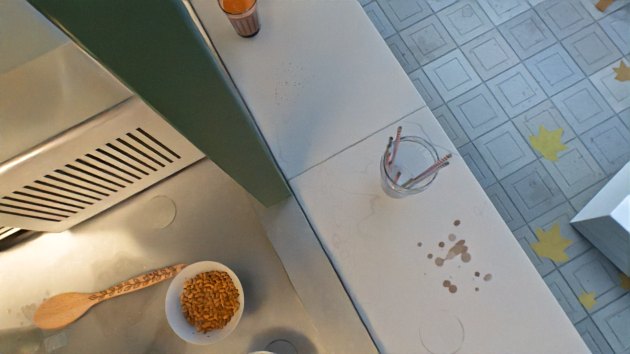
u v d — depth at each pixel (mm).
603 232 1527
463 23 1900
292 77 815
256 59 828
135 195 824
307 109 798
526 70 1833
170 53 237
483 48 1867
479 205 740
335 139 781
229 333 707
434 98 1820
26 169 553
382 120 786
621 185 1557
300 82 812
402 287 713
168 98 277
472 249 723
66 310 770
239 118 358
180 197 819
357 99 798
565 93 1800
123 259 795
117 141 605
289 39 835
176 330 716
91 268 793
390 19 1921
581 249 1644
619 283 1607
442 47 1877
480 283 709
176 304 748
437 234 731
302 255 720
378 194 753
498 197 1706
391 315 703
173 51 237
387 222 740
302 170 770
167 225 807
